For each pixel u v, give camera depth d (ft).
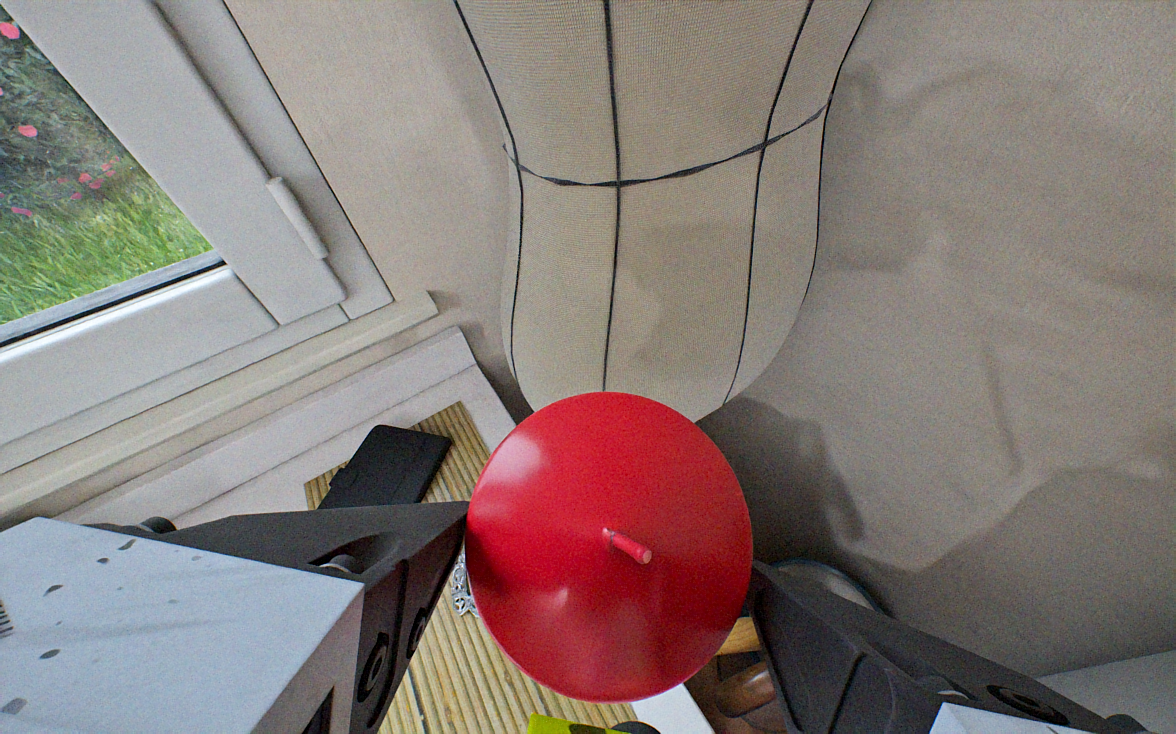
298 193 1.234
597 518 0.296
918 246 1.383
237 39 0.998
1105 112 0.934
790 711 0.277
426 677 1.126
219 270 1.236
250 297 1.270
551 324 1.101
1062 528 1.414
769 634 0.323
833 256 1.659
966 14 1.044
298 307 1.357
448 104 1.309
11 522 1.324
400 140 1.295
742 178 0.917
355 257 1.420
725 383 1.367
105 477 1.395
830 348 1.882
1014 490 1.490
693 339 1.135
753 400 2.560
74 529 0.176
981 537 1.687
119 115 0.929
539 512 0.309
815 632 0.267
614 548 0.286
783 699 0.285
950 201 1.252
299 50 1.065
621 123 0.751
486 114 1.384
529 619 0.298
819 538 2.654
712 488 0.331
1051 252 1.117
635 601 0.289
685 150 0.811
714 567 0.310
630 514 0.298
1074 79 0.949
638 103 0.723
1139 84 0.880
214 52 0.991
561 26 0.628
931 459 1.713
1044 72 0.982
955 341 1.424
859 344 1.746
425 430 1.663
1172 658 1.221
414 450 1.554
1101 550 1.347
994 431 1.453
